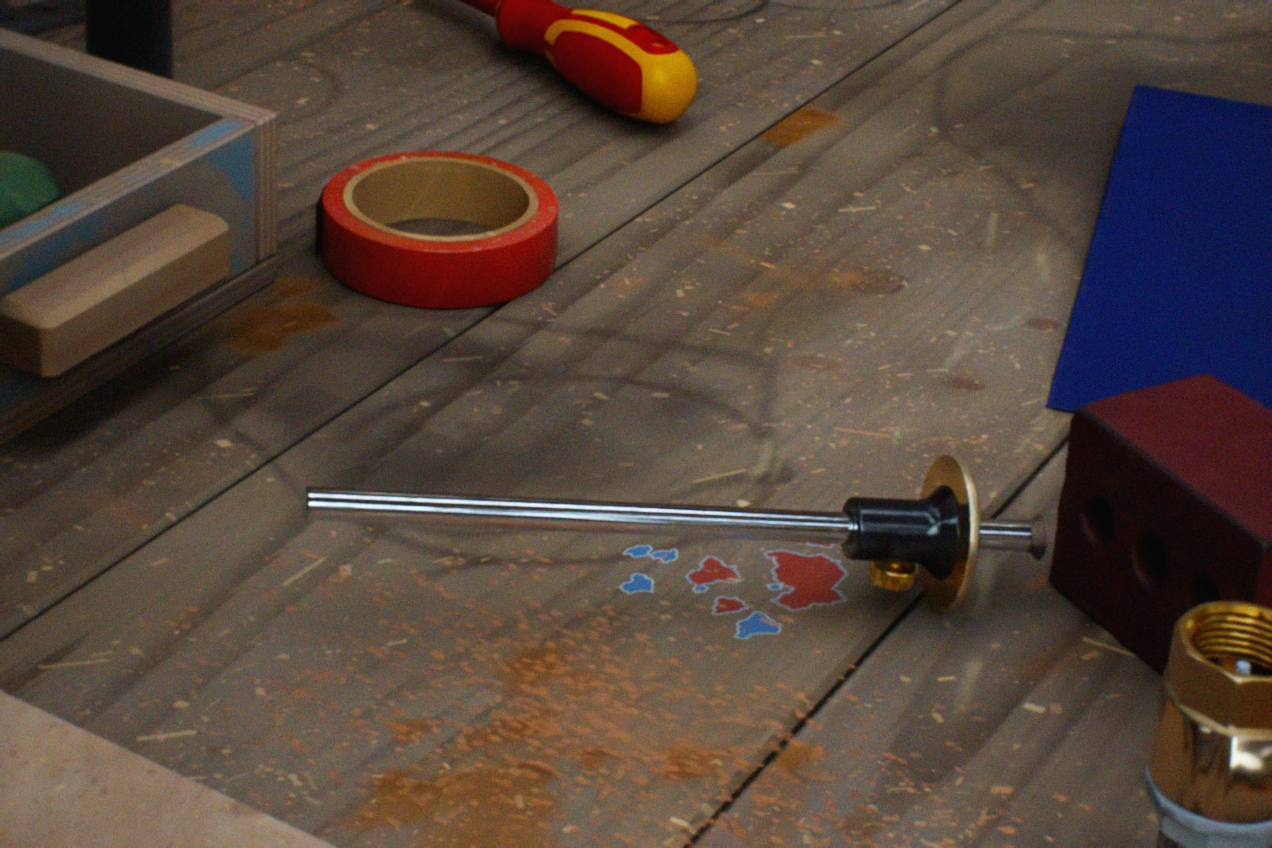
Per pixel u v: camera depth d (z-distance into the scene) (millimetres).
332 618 688
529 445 776
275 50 1039
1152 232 919
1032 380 834
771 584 717
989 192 963
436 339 832
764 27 1099
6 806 543
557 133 984
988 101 1042
